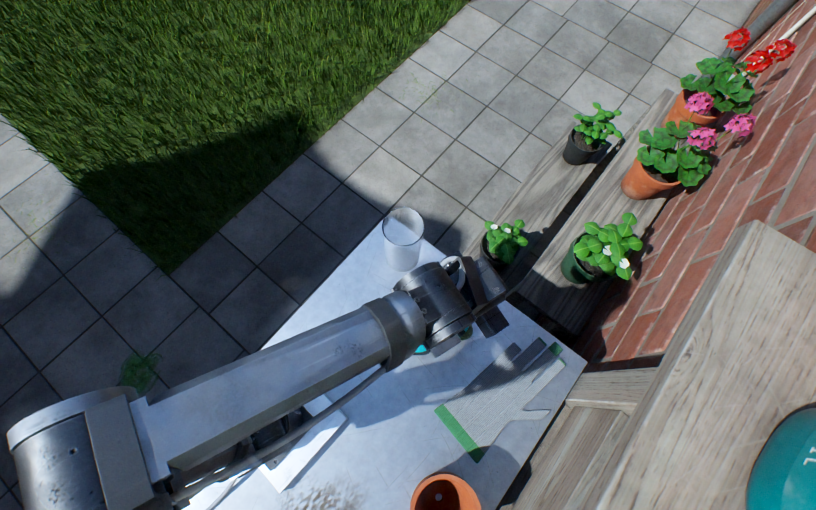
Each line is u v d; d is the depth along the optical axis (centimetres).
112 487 19.1
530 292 95.8
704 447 20.7
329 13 219.1
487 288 39.0
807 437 18.9
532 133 188.6
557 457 55.0
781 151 67.5
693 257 69.5
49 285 160.6
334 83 193.5
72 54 207.6
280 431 47.3
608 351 73.5
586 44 210.2
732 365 22.3
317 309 67.8
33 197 175.9
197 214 172.5
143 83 200.3
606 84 200.0
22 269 163.2
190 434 21.6
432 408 61.9
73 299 158.5
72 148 185.4
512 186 177.8
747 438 20.9
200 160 182.9
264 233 169.1
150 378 147.0
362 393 62.8
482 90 198.5
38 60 200.3
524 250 132.1
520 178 179.2
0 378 147.1
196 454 21.5
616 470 20.5
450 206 174.1
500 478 58.3
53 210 173.4
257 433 45.3
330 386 26.7
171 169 181.2
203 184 178.2
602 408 53.5
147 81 198.5
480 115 192.7
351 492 57.7
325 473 58.6
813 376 22.1
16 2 211.9
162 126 189.0
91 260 164.6
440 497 57.4
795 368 22.2
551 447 58.8
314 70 201.6
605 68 204.0
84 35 212.2
